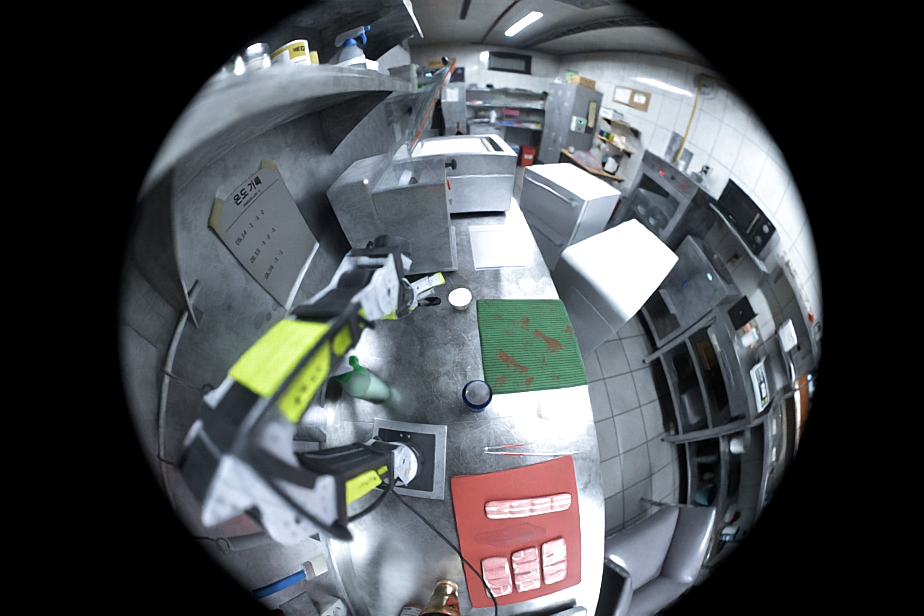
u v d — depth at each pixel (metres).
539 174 1.280
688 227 0.857
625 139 1.358
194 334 0.113
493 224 0.862
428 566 0.261
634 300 0.631
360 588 0.177
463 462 0.420
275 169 0.233
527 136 3.130
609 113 1.286
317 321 0.151
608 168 1.700
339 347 0.150
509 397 0.501
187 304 0.080
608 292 0.660
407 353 0.564
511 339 0.579
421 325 0.609
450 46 1.422
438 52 1.519
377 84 0.155
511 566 0.253
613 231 0.851
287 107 0.101
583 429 0.446
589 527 0.298
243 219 0.191
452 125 2.422
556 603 0.149
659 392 1.227
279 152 0.228
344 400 0.490
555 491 0.359
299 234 0.360
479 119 2.586
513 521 0.326
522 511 0.331
